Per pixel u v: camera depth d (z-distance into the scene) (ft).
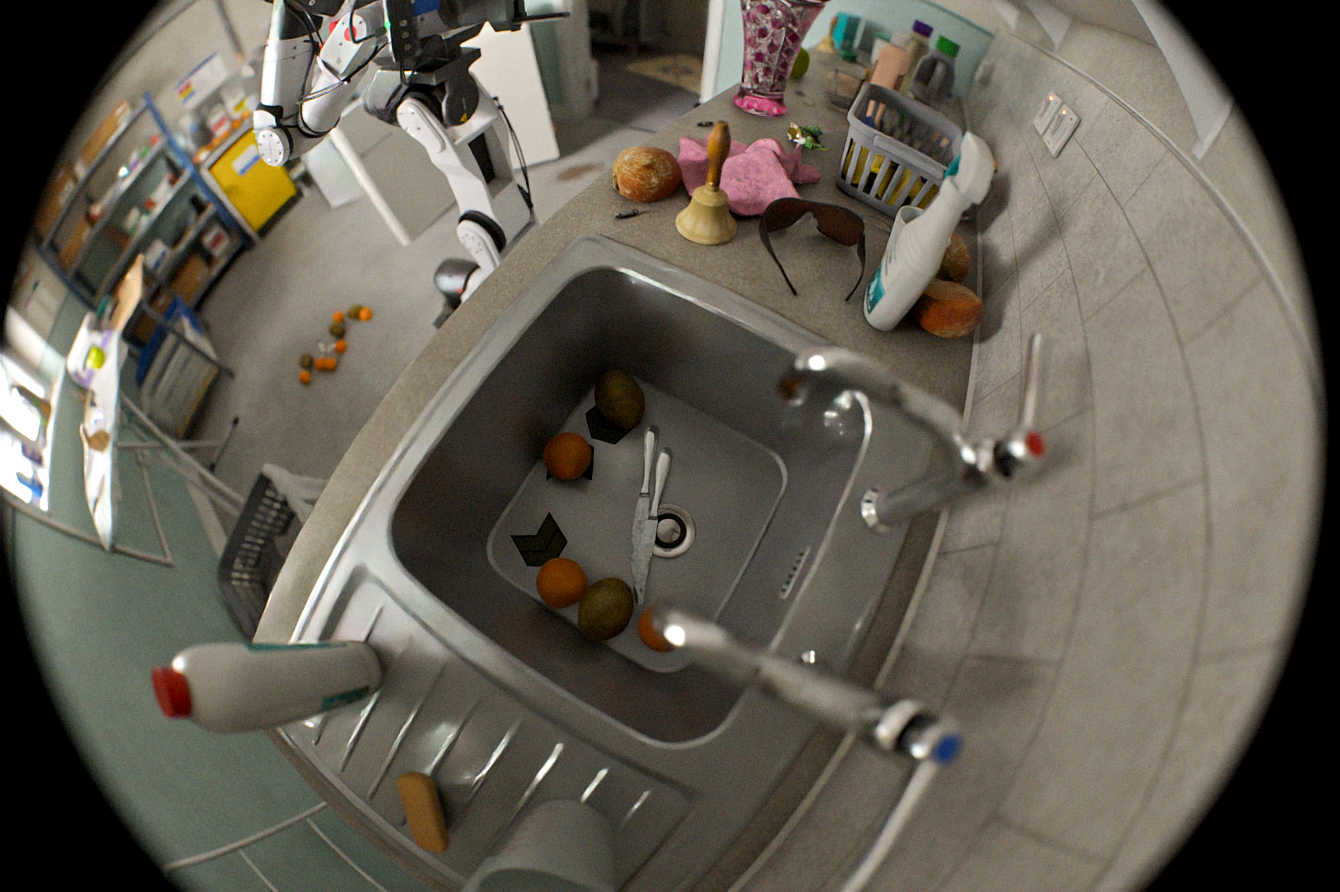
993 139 1.839
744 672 0.541
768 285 1.514
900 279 1.203
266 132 0.915
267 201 5.435
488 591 1.476
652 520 1.922
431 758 0.886
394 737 0.896
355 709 0.912
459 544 1.602
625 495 1.988
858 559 1.145
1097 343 0.662
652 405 2.160
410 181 4.769
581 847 0.629
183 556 2.453
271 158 1.055
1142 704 0.195
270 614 0.975
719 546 1.912
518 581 1.819
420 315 4.961
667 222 1.627
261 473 3.194
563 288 1.488
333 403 4.461
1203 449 0.248
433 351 1.373
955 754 0.386
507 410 1.562
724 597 1.825
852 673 1.025
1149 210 0.403
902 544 1.165
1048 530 0.671
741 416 1.976
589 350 1.946
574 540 1.901
